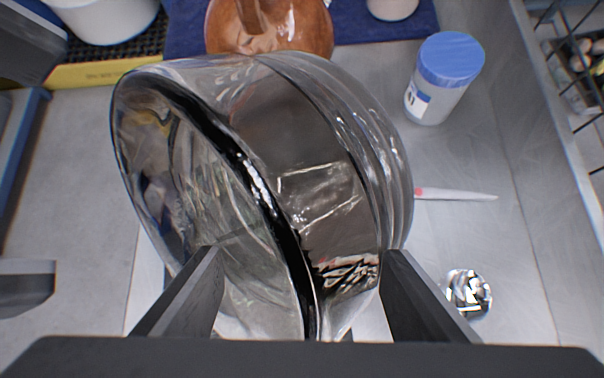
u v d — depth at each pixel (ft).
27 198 4.847
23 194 4.879
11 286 0.196
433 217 1.232
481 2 1.408
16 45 0.271
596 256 0.883
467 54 1.099
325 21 1.097
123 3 4.644
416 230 1.220
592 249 0.895
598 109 4.368
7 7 0.258
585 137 4.343
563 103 4.554
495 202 1.229
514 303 1.100
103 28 4.789
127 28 4.935
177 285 0.280
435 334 0.228
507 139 1.272
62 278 4.345
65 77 5.272
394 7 1.477
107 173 4.868
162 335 0.215
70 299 4.232
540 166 1.088
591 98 4.505
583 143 4.316
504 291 1.117
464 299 1.114
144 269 1.268
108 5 4.534
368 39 1.556
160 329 0.220
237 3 0.865
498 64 1.304
